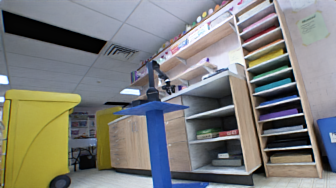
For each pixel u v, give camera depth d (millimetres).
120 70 3767
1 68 2773
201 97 1764
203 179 1405
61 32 2236
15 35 2106
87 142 3397
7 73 2966
